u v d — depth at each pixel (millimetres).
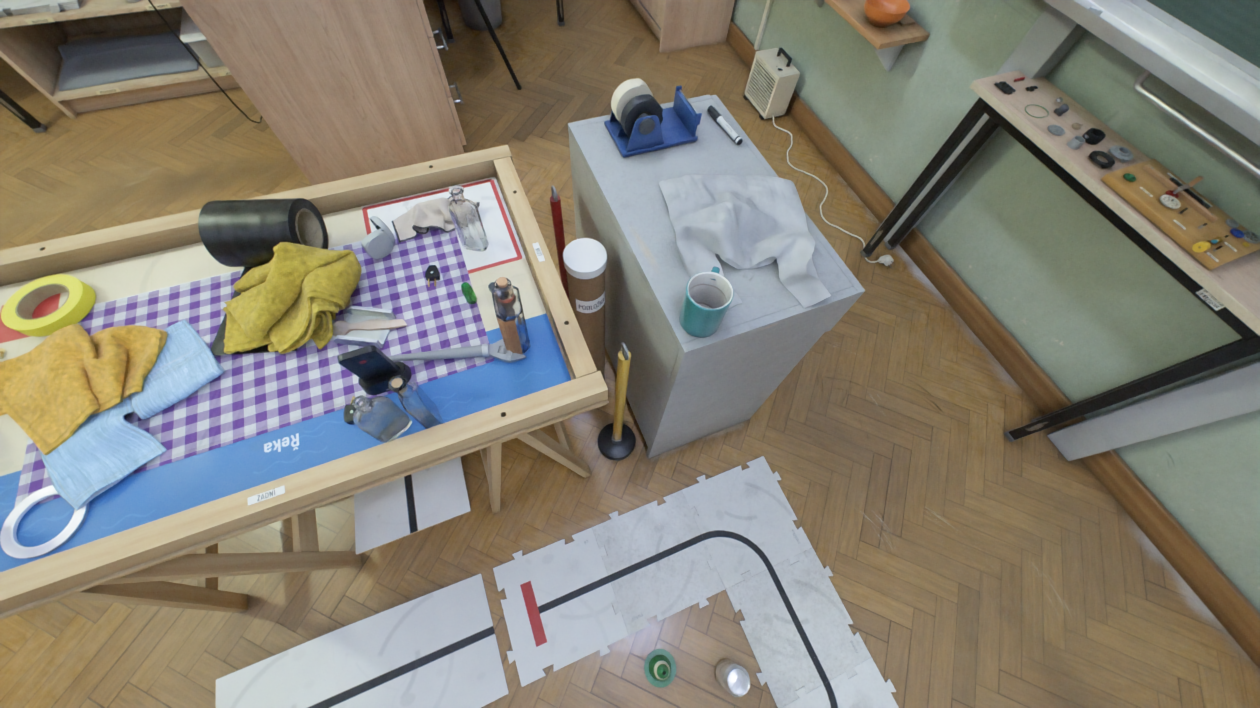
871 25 1578
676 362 859
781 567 1320
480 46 2448
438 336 856
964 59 1501
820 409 1566
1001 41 1390
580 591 1263
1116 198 1078
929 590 1318
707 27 2497
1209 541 1300
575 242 995
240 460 732
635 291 971
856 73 1897
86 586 643
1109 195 1086
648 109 960
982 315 1698
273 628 1188
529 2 2682
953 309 1799
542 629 1216
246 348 802
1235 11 922
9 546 653
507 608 1234
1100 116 1234
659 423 1147
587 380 785
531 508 1362
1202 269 985
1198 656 1278
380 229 902
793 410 1558
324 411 777
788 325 882
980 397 1622
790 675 1199
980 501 1448
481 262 943
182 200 1839
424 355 812
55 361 755
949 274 1770
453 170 1011
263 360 814
